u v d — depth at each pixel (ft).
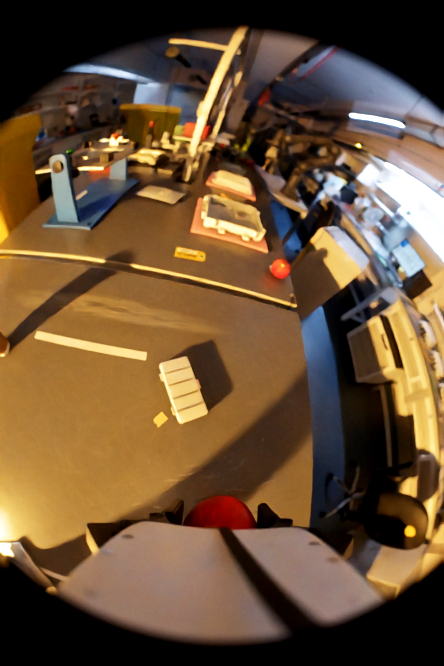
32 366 0.935
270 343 1.736
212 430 1.235
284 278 2.267
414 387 3.600
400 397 5.739
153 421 1.132
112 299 1.396
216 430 1.244
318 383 5.277
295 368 1.710
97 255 1.518
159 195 2.181
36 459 0.689
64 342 1.109
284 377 1.626
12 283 1.056
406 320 4.190
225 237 2.190
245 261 2.151
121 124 5.957
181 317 1.544
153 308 1.492
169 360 1.356
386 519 1.729
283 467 1.254
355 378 5.597
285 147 4.575
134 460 0.972
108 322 1.307
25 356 0.932
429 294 4.859
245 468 1.174
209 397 1.336
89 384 1.074
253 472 1.175
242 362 1.552
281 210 10.595
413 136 3.070
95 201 1.813
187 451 1.115
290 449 1.342
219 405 1.334
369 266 5.741
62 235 1.465
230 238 2.214
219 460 1.151
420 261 4.805
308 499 1.167
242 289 1.935
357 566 1.631
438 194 2.811
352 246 4.277
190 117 15.449
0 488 0.415
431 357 3.865
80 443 0.884
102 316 1.307
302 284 5.145
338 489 3.888
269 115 17.094
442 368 3.413
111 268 1.775
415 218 4.510
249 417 1.364
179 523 0.333
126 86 4.753
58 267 1.314
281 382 1.593
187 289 1.689
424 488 2.161
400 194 5.540
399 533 1.286
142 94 12.231
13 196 1.396
